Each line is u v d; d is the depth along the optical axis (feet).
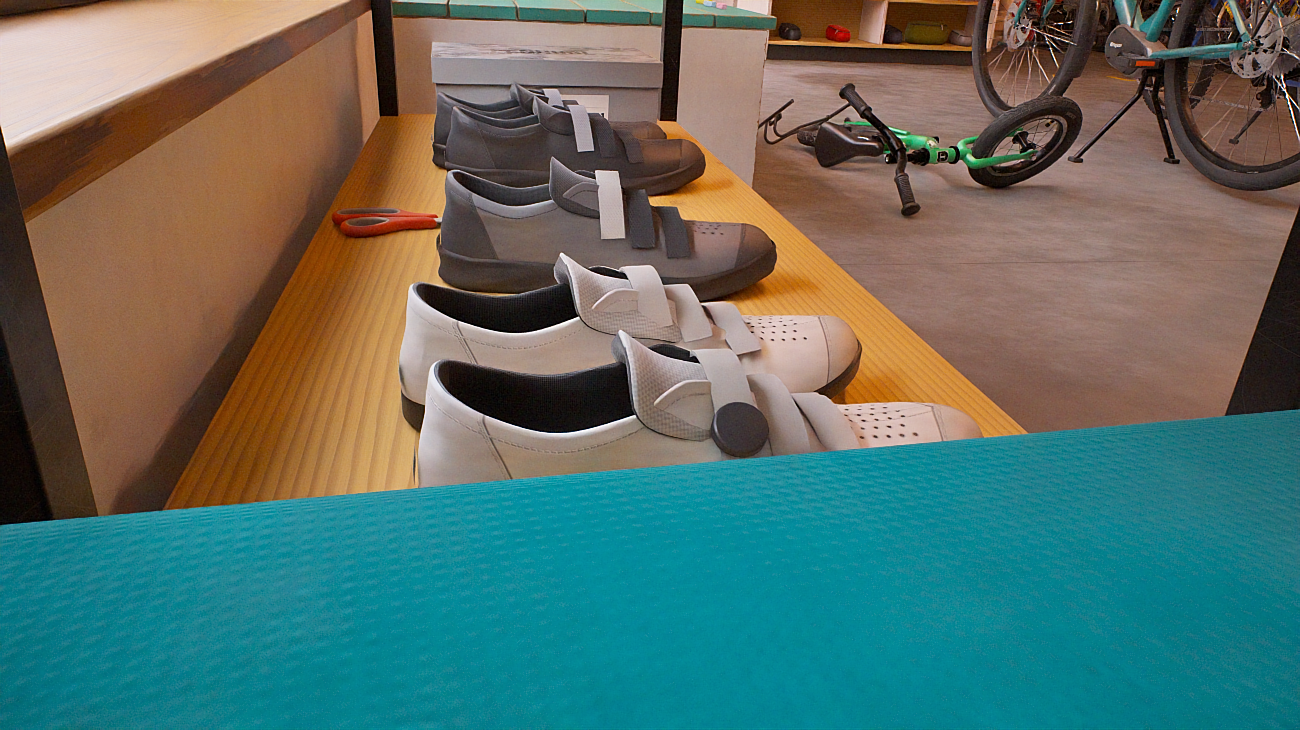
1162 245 6.398
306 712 0.304
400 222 2.912
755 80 6.200
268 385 1.882
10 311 0.838
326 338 2.117
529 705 0.307
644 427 1.341
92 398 1.471
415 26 5.686
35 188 1.105
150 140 1.495
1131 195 7.827
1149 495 0.456
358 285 2.451
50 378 0.911
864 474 0.469
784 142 9.339
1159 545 0.411
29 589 0.366
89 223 1.480
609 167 3.437
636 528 0.412
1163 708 0.314
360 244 2.781
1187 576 0.389
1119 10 9.065
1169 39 8.469
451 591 0.365
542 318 1.873
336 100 4.060
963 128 10.709
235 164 2.366
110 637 0.339
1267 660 0.341
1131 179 8.451
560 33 5.853
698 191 3.614
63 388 0.938
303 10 3.210
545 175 3.419
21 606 0.356
